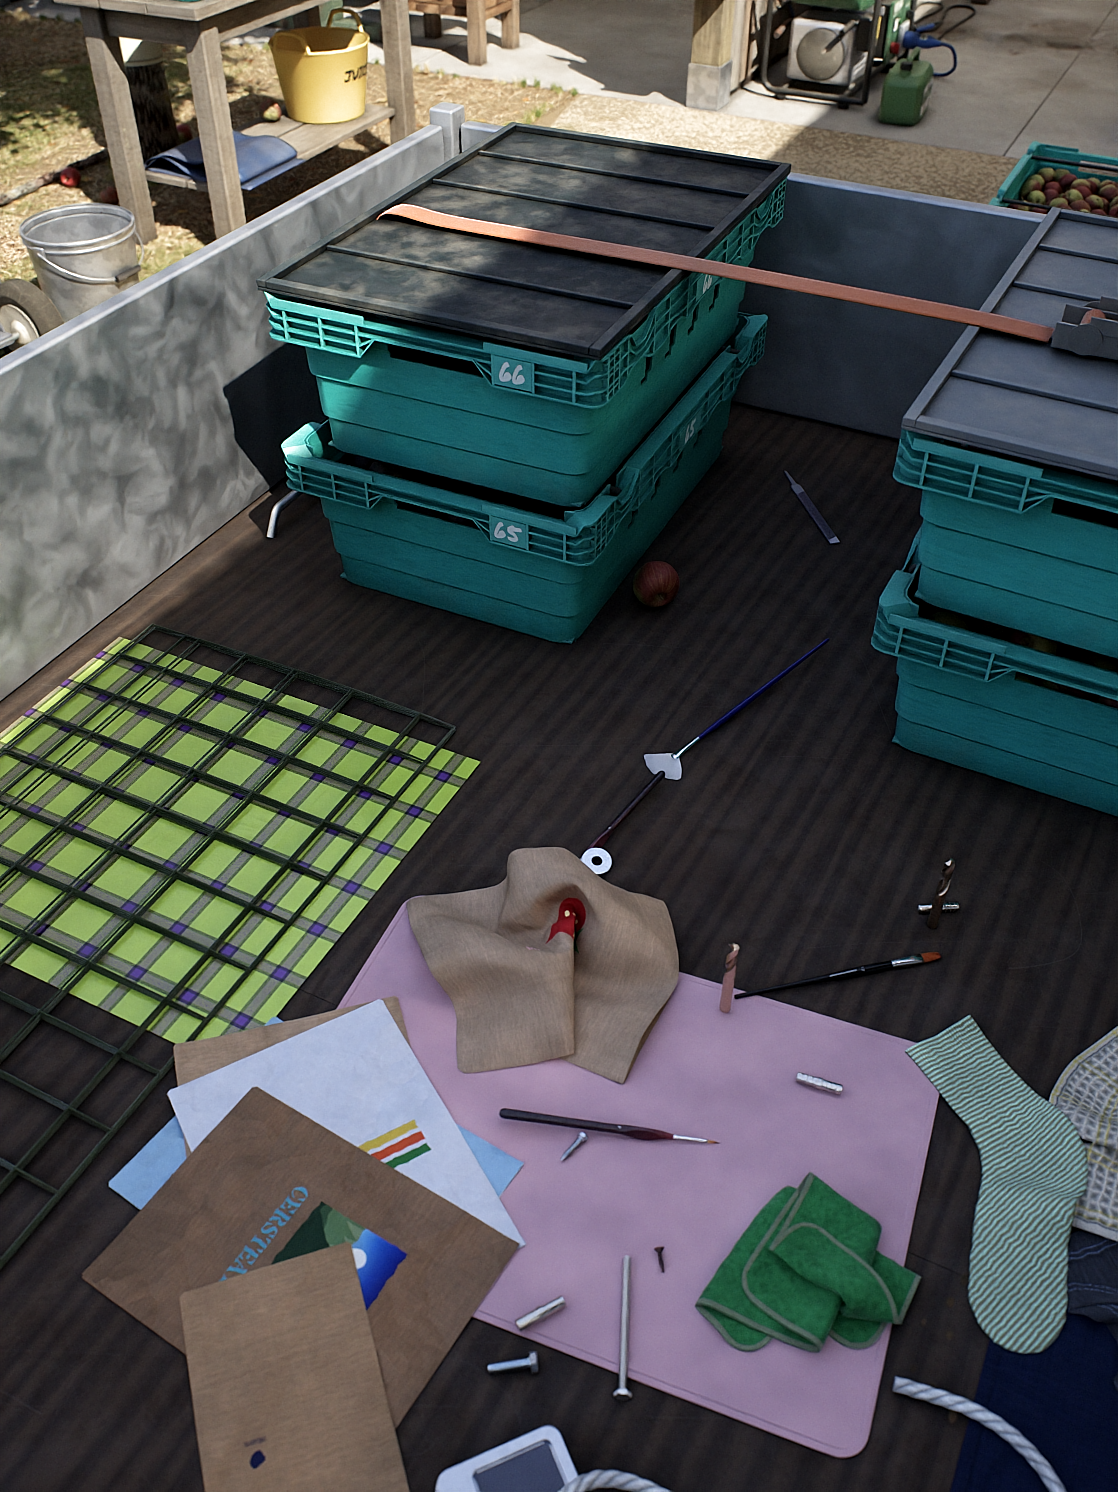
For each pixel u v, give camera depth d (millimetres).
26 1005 1161
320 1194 1032
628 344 1320
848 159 4713
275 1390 922
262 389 1745
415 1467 888
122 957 1215
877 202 1746
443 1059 1132
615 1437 902
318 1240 1003
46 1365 937
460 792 1383
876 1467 887
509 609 1570
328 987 1192
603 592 1608
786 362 1943
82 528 1518
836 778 1399
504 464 1440
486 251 1467
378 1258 992
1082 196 3562
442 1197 1030
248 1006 1174
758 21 5263
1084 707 1279
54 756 1421
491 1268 989
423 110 5121
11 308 3278
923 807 1367
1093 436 1153
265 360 1732
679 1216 1024
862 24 4983
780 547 1730
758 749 1434
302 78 4244
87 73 5528
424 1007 1173
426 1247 999
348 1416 910
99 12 3644
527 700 1495
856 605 1634
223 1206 1024
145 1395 922
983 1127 1078
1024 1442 888
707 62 5035
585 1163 1058
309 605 1632
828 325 1880
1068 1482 878
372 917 1254
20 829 1339
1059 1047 1143
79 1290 979
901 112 4966
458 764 1413
